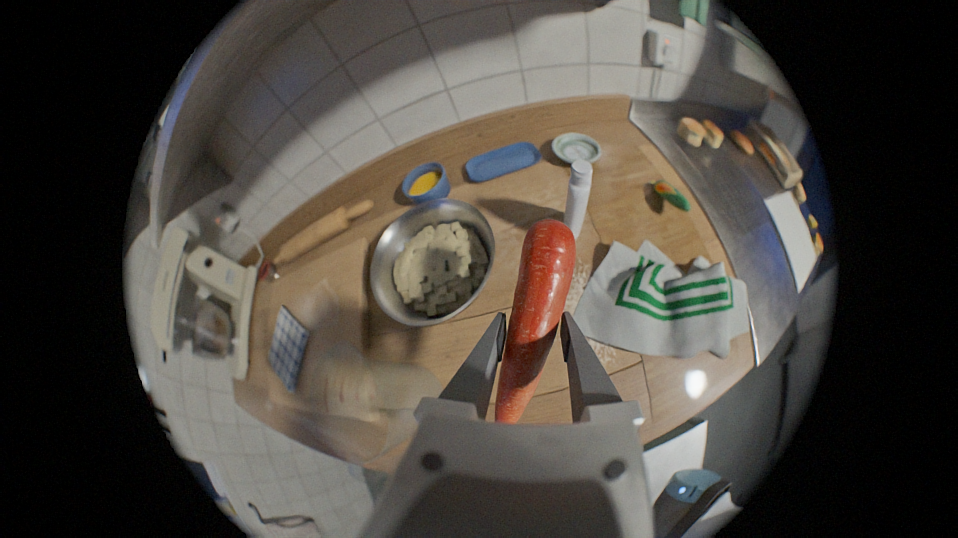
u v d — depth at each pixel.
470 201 0.398
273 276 0.505
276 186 0.398
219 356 0.300
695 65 0.197
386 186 0.487
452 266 0.299
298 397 0.303
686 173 0.306
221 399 0.322
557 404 0.239
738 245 0.221
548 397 0.246
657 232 0.285
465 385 0.090
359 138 0.383
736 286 0.195
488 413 0.256
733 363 0.162
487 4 0.181
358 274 0.371
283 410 0.324
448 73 0.304
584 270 0.299
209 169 0.206
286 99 0.229
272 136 0.280
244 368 0.385
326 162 0.406
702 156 0.307
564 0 0.162
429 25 0.207
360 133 0.373
